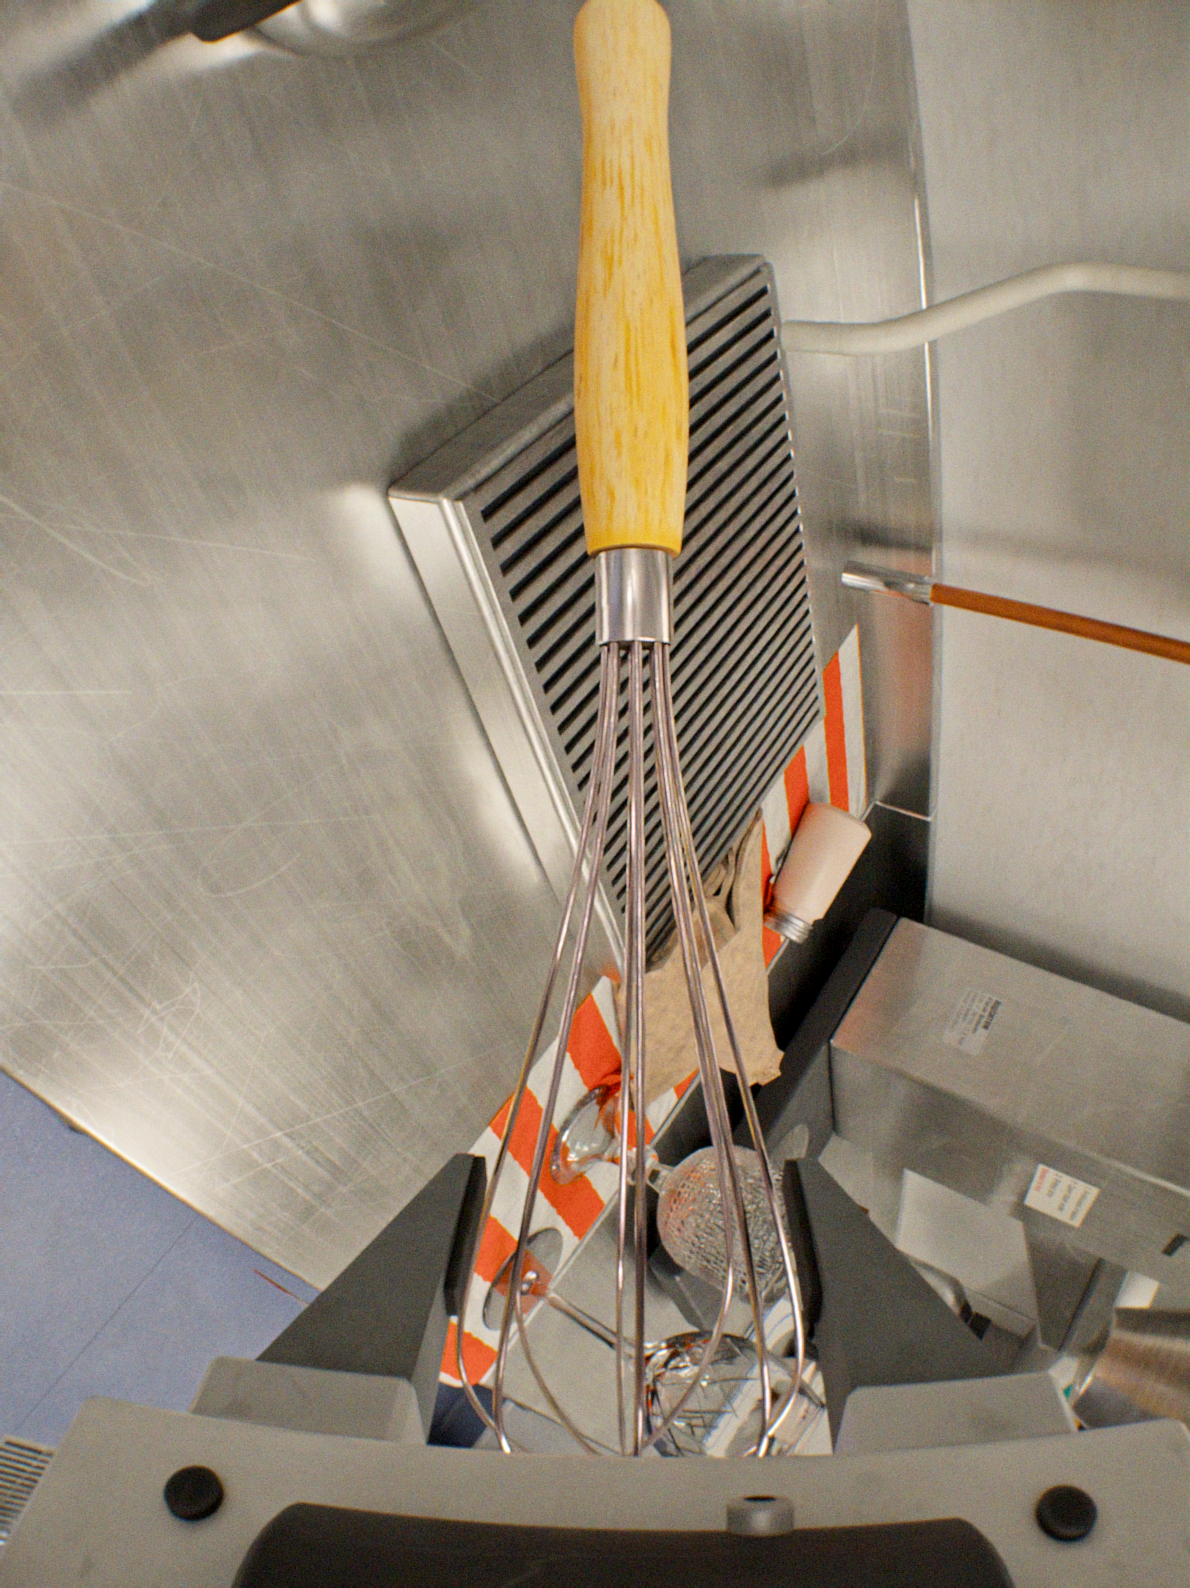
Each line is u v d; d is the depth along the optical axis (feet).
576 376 0.524
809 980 3.039
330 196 0.929
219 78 0.779
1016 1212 2.959
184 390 0.883
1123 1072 2.547
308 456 1.028
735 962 1.985
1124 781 2.407
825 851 2.410
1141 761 2.325
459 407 1.180
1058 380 1.784
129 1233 4.791
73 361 0.783
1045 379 1.801
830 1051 2.934
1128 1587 0.215
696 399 1.402
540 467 1.180
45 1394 4.532
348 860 1.271
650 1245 2.665
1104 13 1.216
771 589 1.752
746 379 1.496
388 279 1.028
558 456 1.200
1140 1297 3.666
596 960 1.786
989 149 1.524
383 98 0.929
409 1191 1.611
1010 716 2.515
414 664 1.261
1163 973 2.801
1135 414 1.727
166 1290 5.117
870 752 2.847
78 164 0.713
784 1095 2.808
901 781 2.871
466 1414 8.460
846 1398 0.357
